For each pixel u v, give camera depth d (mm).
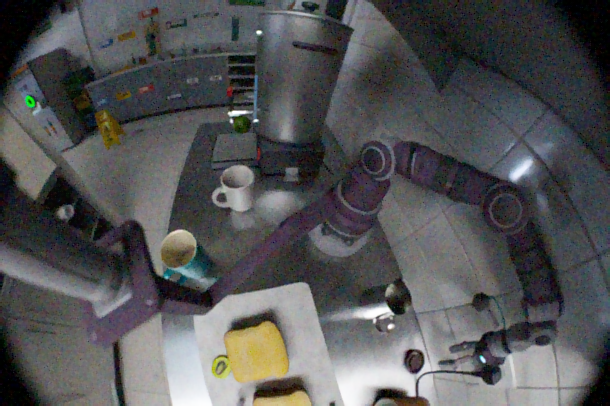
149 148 1650
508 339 110
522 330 99
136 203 1237
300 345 288
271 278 363
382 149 223
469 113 201
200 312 169
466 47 127
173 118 2088
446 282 290
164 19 1086
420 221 360
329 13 1854
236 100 2441
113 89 1279
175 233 276
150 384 558
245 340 248
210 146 553
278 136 444
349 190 305
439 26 116
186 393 185
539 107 85
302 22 205
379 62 373
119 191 1243
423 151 187
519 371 94
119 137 1665
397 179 419
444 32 126
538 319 74
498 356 118
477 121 191
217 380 214
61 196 441
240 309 303
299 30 219
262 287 348
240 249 383
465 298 241
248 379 210
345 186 316
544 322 69
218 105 2406
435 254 321
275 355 244
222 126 635
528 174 128
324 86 344
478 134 197
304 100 359
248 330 259
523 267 101
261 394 205
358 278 402
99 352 403
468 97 191
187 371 213
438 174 176
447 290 285
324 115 441
